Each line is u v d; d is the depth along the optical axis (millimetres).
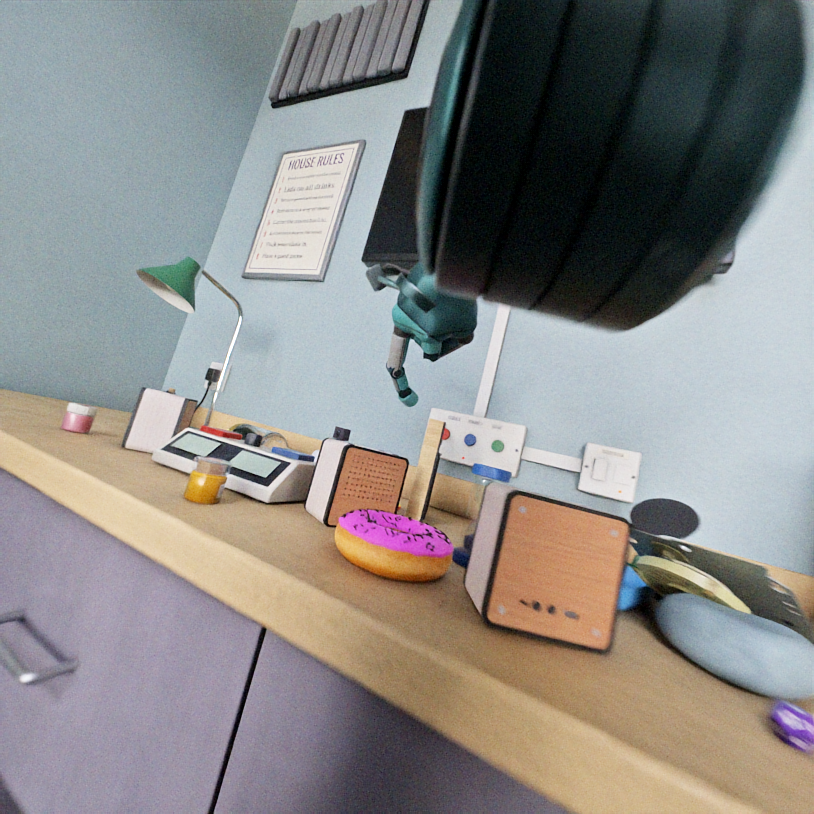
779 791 155
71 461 386
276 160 1250
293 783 236
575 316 120
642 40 76
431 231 105
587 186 85
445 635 216
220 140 1251
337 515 397
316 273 1039
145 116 1053
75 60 907
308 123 1226
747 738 190
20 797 328
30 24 833
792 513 559
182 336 1240
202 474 356
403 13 1102
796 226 636
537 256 99
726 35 75
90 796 298
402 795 210
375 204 1029
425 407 834
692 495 611
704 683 243
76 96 920
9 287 875
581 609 247
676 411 645
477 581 268
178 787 268
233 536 289
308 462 475
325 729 235
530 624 244
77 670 335
